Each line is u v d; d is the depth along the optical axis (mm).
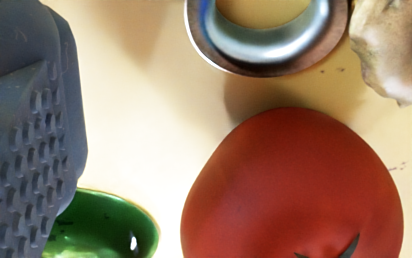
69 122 99
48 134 92
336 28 149
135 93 188
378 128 197
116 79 183
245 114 194
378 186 161
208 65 178
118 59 177
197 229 170
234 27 161
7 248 78
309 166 156
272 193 156
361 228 158
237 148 168
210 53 157
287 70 160
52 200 94
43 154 88
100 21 167
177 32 169
